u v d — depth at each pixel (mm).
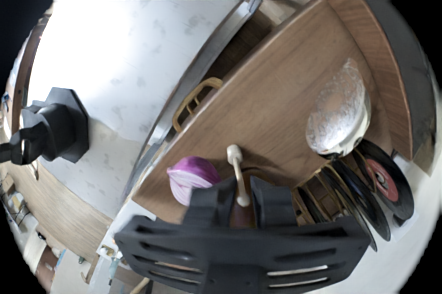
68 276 1586
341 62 184
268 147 246
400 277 95
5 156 95
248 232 80
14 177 1226
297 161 260
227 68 845
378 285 137
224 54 808
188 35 232
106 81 256
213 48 667
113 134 308
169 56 247
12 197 1105
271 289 71
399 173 112
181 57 249
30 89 220
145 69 254
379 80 166
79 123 281
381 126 231
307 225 77
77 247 1946
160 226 88
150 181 271
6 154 98
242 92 209
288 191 99
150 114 293
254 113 222
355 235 59
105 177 359
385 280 130
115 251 946
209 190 109
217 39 647
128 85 265
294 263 61
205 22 222
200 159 215
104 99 272
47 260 2055
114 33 213
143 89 271
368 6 78
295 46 179
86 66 234
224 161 255
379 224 141
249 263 65
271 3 657
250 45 785
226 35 639
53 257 2366
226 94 209
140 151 329
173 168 214
